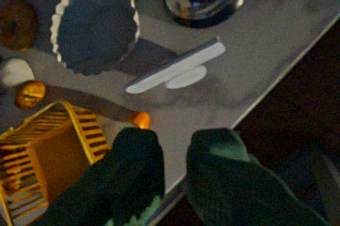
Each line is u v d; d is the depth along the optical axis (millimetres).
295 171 844
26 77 445
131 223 91
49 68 460
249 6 292
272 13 279
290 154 968
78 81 426
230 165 93
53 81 455
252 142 1040
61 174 442
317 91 922
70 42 397
